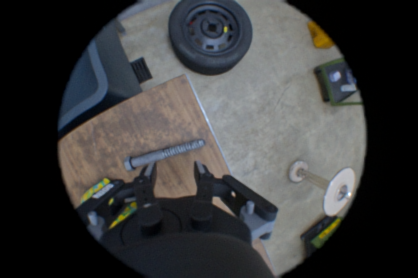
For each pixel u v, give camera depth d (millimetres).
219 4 860
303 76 1240
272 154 1288
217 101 1138
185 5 814
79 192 223
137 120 226
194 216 67
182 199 93
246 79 1154
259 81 1175
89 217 63
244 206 99
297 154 1338
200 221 65
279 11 1117
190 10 841
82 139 214
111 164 228
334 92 1186
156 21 972
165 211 79
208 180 119
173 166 247
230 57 909
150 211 67
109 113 217
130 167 212
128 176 236
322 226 1478
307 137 1333
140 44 980
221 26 900
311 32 1182
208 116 1142
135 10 884
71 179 217
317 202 1489
